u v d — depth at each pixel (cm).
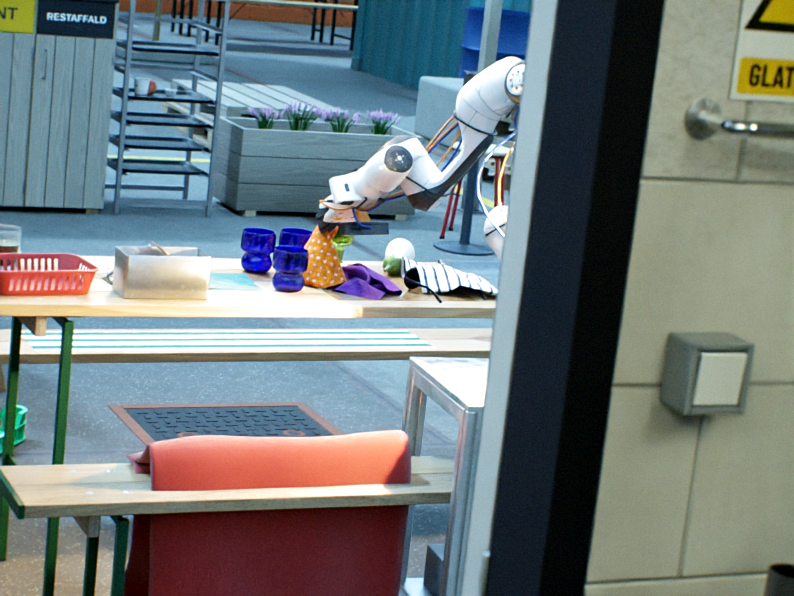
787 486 194.6
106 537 502.6
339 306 447.4
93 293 433.2
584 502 184.6
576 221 179.3
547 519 183.7
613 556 188.0
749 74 180.7
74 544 495.1
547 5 185.7
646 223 180.4
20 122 911.8
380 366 708.6
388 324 776.5
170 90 962.5
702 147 180.9
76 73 917.1
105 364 670.3
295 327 754.3
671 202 181.0
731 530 193.1
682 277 183.5
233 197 979.6
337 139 989.3
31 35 904.1
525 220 189.4
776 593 179.9
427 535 531.1
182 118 982.3
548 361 183.8
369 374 695.5
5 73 903.4
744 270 186.2
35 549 488.6
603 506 186.1
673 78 177.8
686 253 183.0
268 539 409.4
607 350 181.5
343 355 530.4
